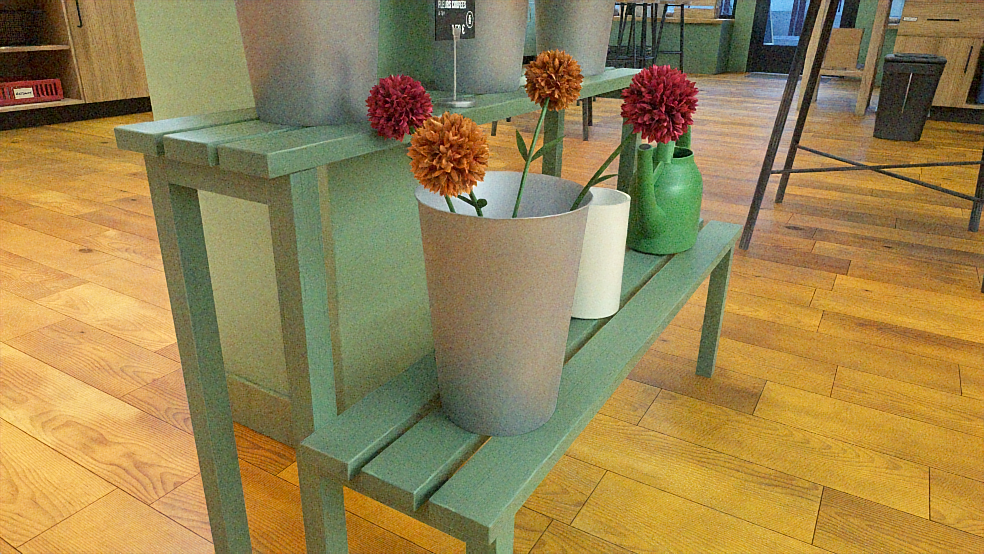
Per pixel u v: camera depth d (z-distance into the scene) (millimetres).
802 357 1389
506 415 603
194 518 929
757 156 3262
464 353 582
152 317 1509
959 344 1456
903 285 1763
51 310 1533
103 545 881
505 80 861
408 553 877
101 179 2632
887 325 1537
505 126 3928
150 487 986
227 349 1103
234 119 643
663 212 1036
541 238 530
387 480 557
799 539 913
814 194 2612
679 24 7177
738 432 1140
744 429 1148
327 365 615
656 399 1231
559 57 639
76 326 1461
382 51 900
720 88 5965
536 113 4414
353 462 582
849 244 2063
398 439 608
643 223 1009
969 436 1141
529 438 613
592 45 1080
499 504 532
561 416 647
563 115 1312
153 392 1223
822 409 1210
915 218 2334
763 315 1576
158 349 1372
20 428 1114
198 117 650
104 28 3800
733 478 1028
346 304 945
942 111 4395
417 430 622
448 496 539
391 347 1061
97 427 1121
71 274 1732
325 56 593
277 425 1079
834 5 2143
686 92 490
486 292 547
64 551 870
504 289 544
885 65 3645
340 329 945
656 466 1052
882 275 1827
